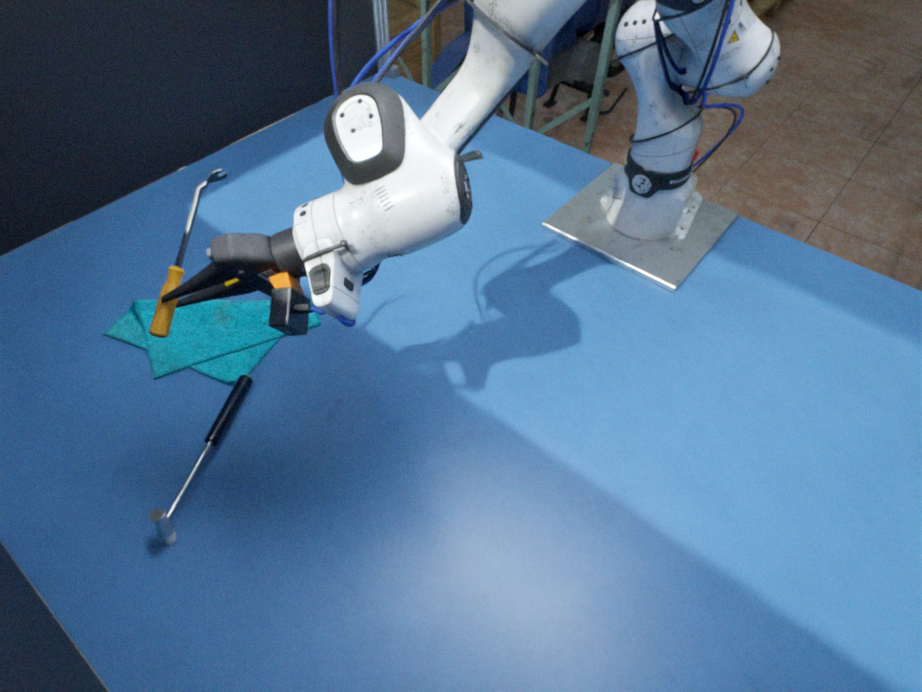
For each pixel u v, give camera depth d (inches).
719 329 40.40
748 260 45.11
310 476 32.82
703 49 34.11
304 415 35.46
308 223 23.74
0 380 36.93
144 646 27.10
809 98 122.36
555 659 26.92
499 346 39.19
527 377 37.52
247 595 28.62
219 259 23.75
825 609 28.47
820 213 96.67
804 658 27.06
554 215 47.68
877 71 130.87
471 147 55.19
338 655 26.94
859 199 99.32
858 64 133.08
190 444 34.07
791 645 27.41
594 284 43.19
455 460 33.57
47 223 45.96
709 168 104.97
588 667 26.72
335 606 28.33
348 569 29.49
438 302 41.82
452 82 27.69
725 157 107.37
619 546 30.40
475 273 43.84
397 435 34.61
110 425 34.85
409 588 28.91
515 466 33.36
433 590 28.86
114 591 28.68
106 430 34.63
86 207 47.67
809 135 112.71
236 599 28.49
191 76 49.05
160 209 48.51
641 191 43.44
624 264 44.07
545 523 31.17
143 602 28.36
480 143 55.66
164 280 43.00
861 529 31.13
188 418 35.23
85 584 28.88
